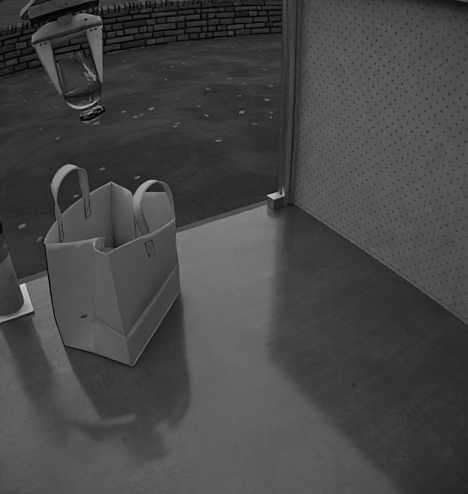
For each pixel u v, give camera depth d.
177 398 0.818
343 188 1.212
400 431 0.726
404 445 0.699
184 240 1.272
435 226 0.965
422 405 0.770
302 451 0.711
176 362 0.895
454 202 0.897
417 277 1.060
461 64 0.761
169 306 1.038
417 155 0.952
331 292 1.069
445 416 0.740
